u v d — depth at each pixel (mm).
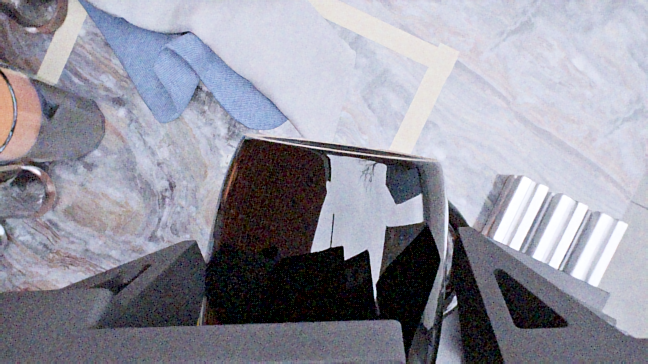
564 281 403
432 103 433
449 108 433
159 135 437
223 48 403
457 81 432
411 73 432
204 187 439
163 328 73
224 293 120
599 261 408
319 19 414
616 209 436
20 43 434
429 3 428
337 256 109
